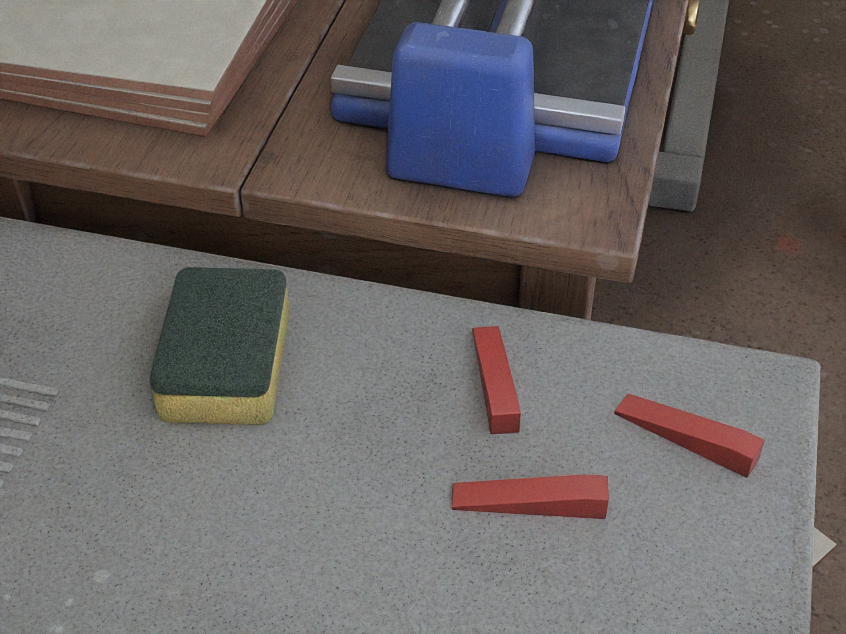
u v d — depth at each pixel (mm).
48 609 611
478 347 723
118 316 752
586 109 784
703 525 644
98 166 795
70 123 827
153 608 611
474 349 732
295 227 843
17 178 820
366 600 614
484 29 864
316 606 611
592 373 718
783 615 608
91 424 693
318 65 873
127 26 850
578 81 820
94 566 628
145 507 653
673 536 640
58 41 837
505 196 773
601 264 745
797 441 683
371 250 840
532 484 649
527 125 746
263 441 684
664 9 922
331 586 619
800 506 657
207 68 815
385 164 795
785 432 688
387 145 768
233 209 790
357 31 903
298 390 710
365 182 783
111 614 609
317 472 669
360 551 634
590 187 779
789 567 627
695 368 721
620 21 871
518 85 715
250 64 865
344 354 729
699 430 672
